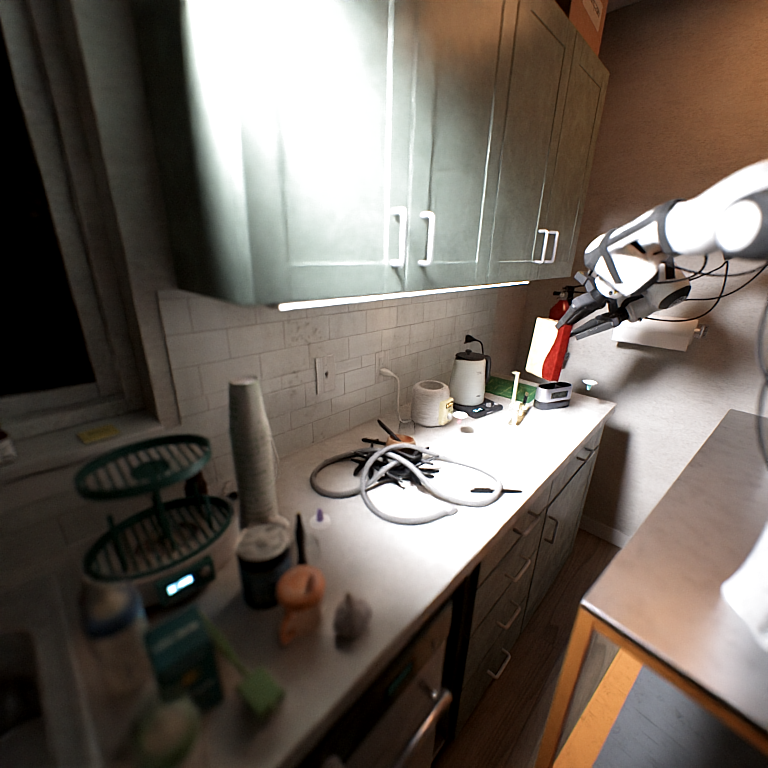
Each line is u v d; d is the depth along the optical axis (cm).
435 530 80.5
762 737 46.5
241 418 70.3
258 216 52.5
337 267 64.9
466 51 74.8
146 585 59.0
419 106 69.2
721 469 101.7
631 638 56.8
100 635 45.1
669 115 146.2
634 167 157.4
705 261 84.1
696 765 89.4
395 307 126.0
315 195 58.5
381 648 56.4
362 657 55.0
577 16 108.3
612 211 166.4
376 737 63.0
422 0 63.5
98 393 82.7
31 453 67.2
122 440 73.7
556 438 122.1
